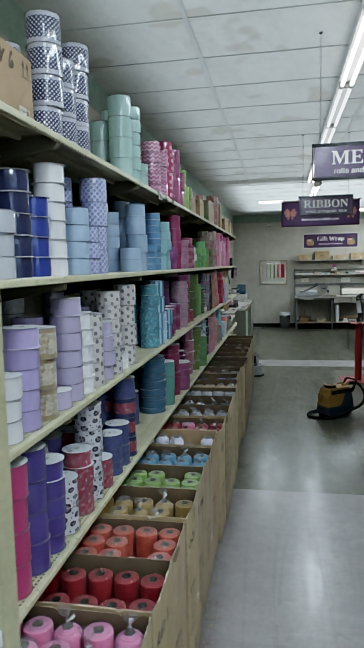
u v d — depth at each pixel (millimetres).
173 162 4123
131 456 2870
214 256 6360
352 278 15284
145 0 2838
